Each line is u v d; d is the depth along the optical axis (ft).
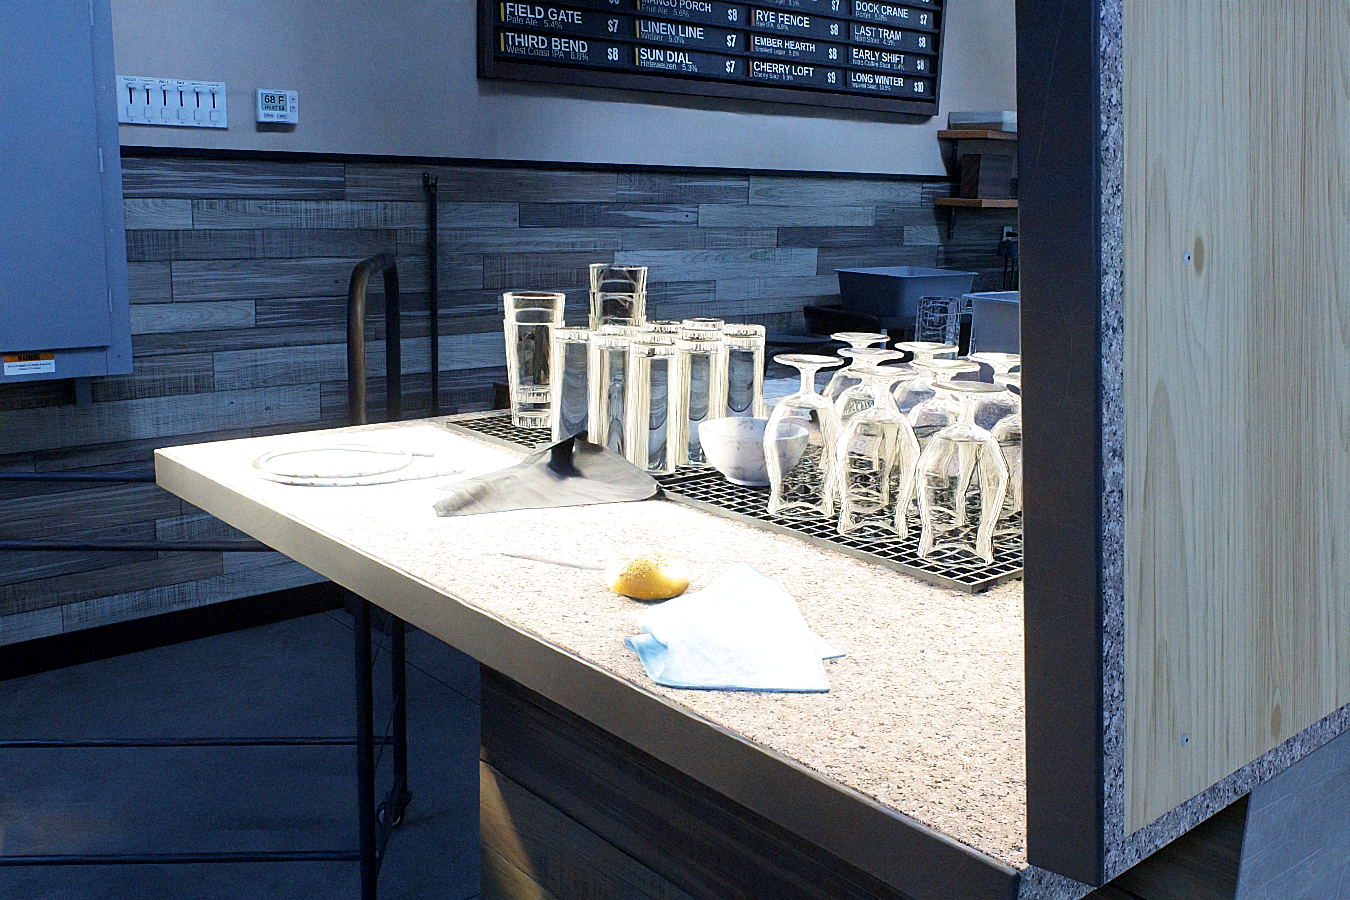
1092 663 2.131
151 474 8.557
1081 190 2.041
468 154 13.850
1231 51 2.290
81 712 11.018
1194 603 2.335
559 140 14.601
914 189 18.892
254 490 4.771
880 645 3.402
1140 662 2.218
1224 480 2.382
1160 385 2.201
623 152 15.241
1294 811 3.183
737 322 16.989
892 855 2.521
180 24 11.622
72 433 11.626
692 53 15.521
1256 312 2.423
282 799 9.639
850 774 2.662
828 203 17.717
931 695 3.084
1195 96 2.215
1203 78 2.230
